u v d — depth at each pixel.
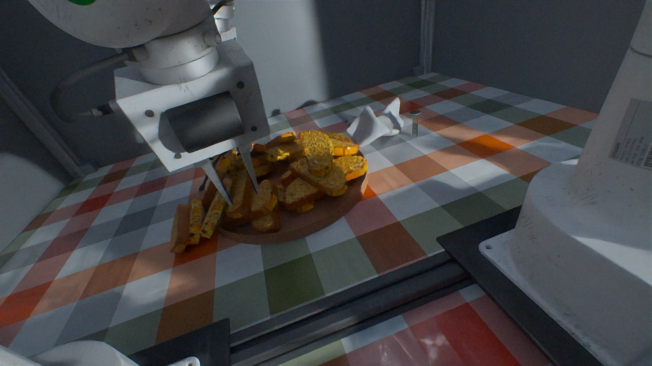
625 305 0.150
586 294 0.170
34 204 0.589
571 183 0.189
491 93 0.634
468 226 0.283
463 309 0.250
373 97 0.777
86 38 0.134
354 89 0.846
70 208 0.585
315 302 0.253
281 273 0.327
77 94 0.654
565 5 0.467
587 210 0.173
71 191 0.660
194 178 0.583
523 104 0.557
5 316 0.361
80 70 0.167
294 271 0.325
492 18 0.604
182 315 0.306
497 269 0.238
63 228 0.521
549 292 0.197
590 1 0.434
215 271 0.351
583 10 0.446
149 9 0.132
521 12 0.541
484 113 0.559
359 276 0.302
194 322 0.296
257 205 0.379
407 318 0.254
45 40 0.587
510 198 0.352
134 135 0.737
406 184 0.419
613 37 0.421
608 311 0.160
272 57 0.732
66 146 0.697
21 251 0.484
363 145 0.538
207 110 0.223
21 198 0.565
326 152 0.399
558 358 0.179
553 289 0.192
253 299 0.305
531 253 0.204
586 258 0.162
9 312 0.365
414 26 0.795
